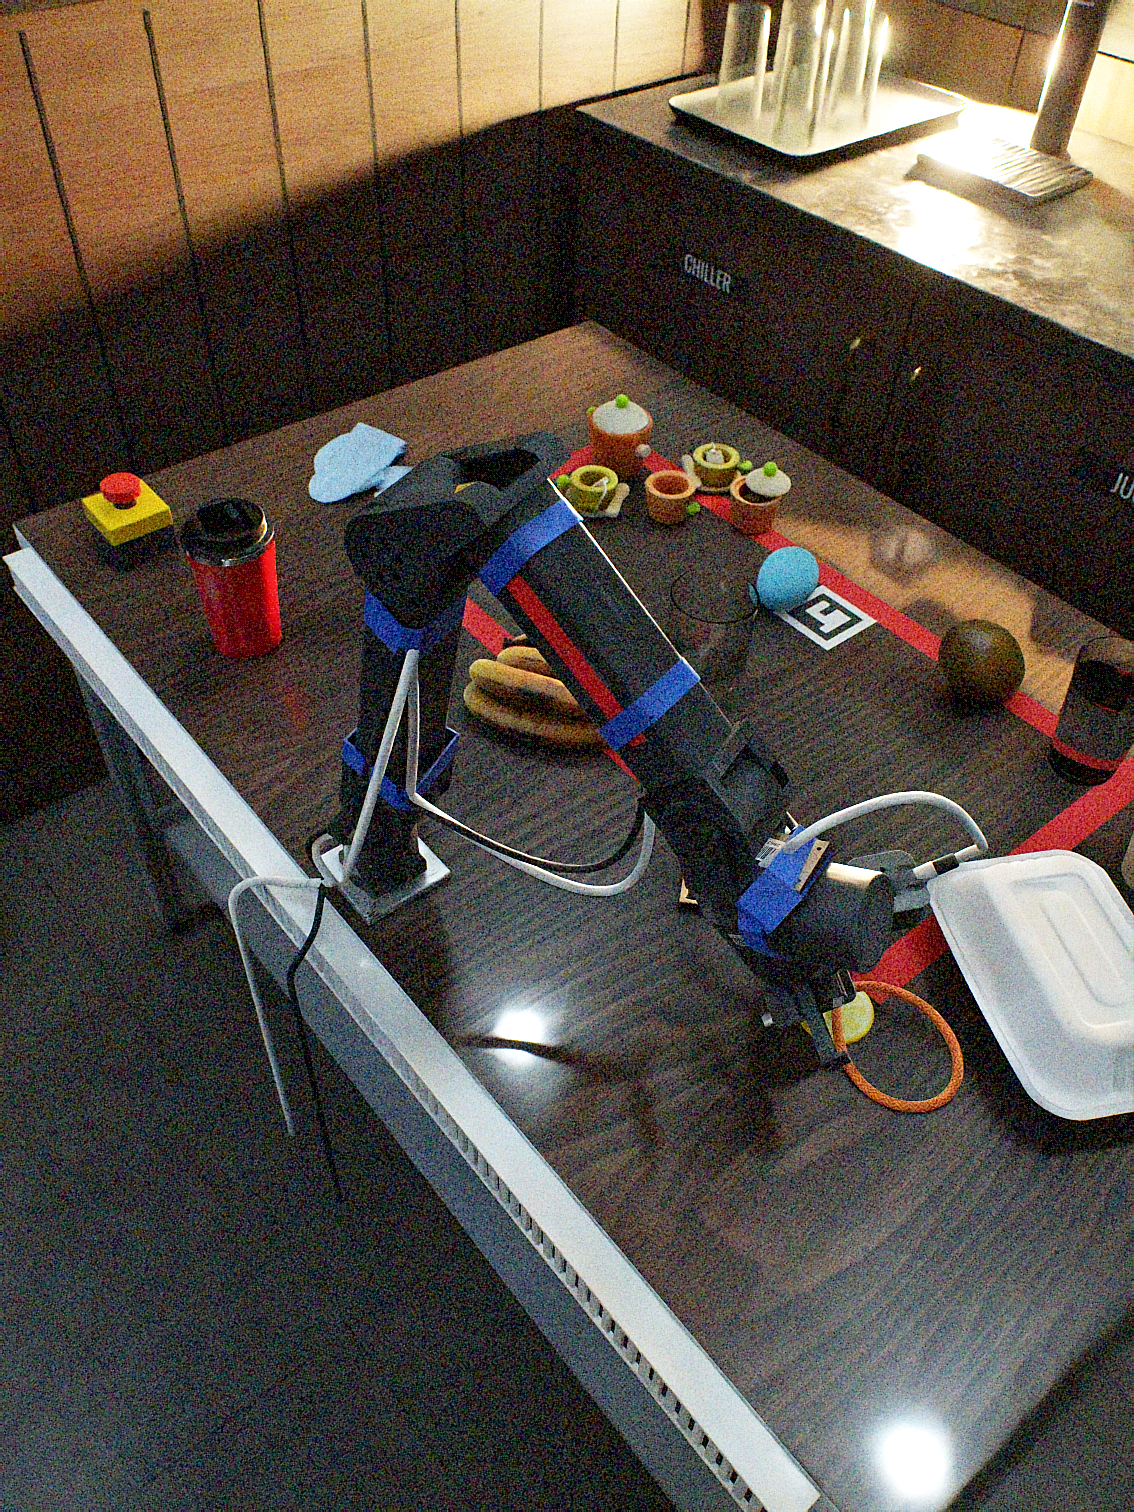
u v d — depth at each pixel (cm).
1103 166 174.8
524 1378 143.9
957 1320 78.7
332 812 107.3
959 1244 82.2
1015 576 134.6
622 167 183.1
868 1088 89.3
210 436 183.4
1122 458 141.7
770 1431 74.1
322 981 154.1
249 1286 150.2
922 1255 81.6
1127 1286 80.6
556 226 203.2
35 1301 148.1
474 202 190.0
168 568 130.6
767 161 171.9
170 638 122.7
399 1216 156.9
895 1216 83.4
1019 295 144.7
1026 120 187.2
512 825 106.9
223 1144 162.9
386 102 171.1
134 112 150.4
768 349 176.7
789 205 161.7
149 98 150.6
